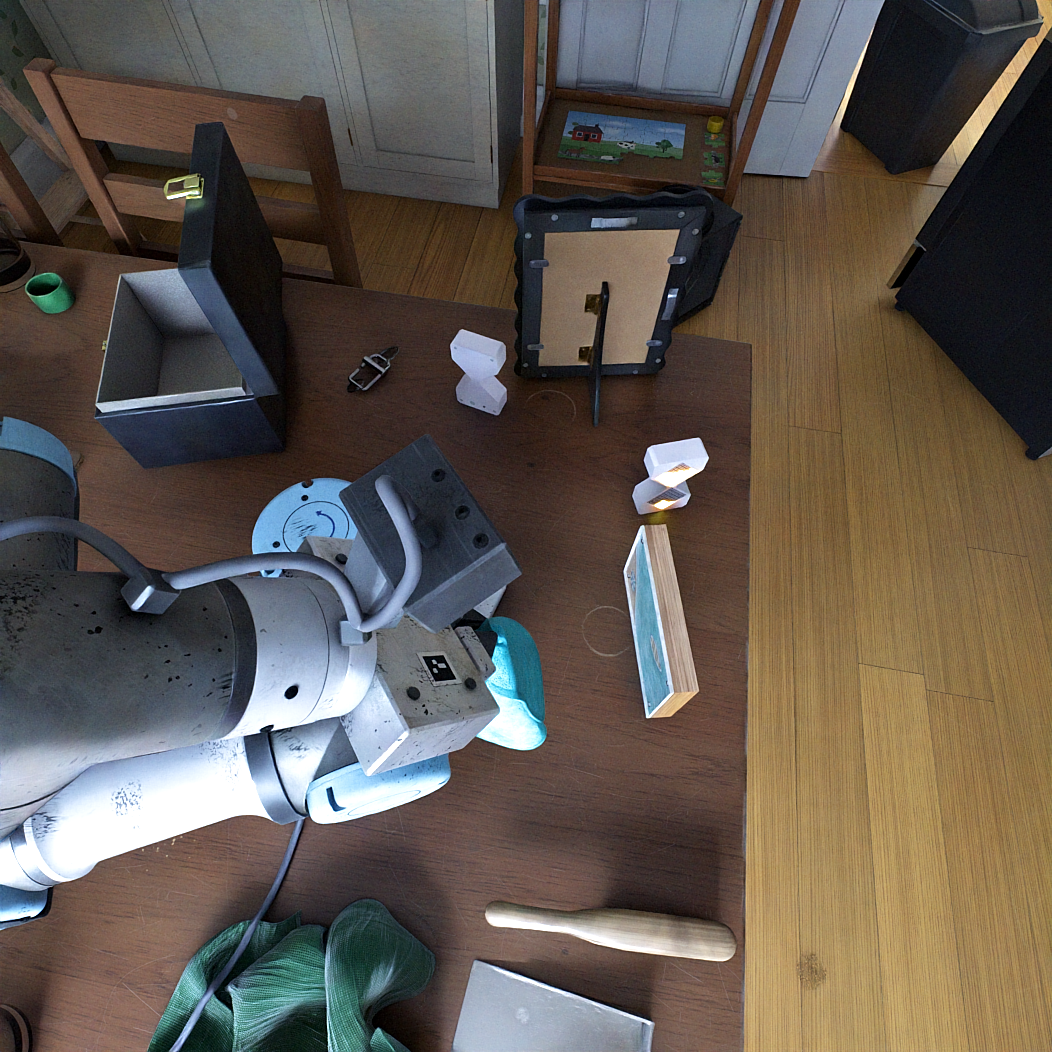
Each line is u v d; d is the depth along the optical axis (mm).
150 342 735
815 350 1800
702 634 616
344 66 1749
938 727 1313
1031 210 1437
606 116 1897
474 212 2059
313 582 266
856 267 1966
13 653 167
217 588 226
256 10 1670
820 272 1952
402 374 763
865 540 1516
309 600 251
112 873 513
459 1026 470
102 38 1804
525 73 1541
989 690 1351
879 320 1860
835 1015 1085
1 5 1792
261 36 1725
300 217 830
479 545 233
